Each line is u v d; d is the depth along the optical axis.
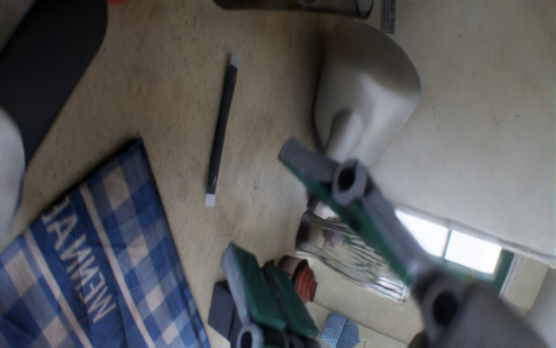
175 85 0.189
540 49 0.272
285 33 0.309
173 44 0.179
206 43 0.207
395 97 0.282
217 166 0.237
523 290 1.255
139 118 0.167
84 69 0.054
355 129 0.317
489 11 0.320
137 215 0.170
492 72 0.349
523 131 0.334
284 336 0.119
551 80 0.270
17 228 0.099
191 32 0.191
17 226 0.099
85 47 0.053
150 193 0.178
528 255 0.366
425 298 0.065
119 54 0.144
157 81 0.174
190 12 0.186
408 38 0.430
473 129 0.400
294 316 0.135
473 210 0.433
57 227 0.120
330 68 0.319
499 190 0.390
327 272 2.276
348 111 0.316
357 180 0.099
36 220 0.108
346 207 0.104
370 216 0.091
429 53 0.415
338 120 0.324
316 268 2.334
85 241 0.137
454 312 0.056
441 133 0.441
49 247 0.115
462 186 0.438
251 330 0.110
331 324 2.119
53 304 0.118
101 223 0.147
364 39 0.311
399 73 0.290
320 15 0.385
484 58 0.352
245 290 0.124
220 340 0.301
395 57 0.311
